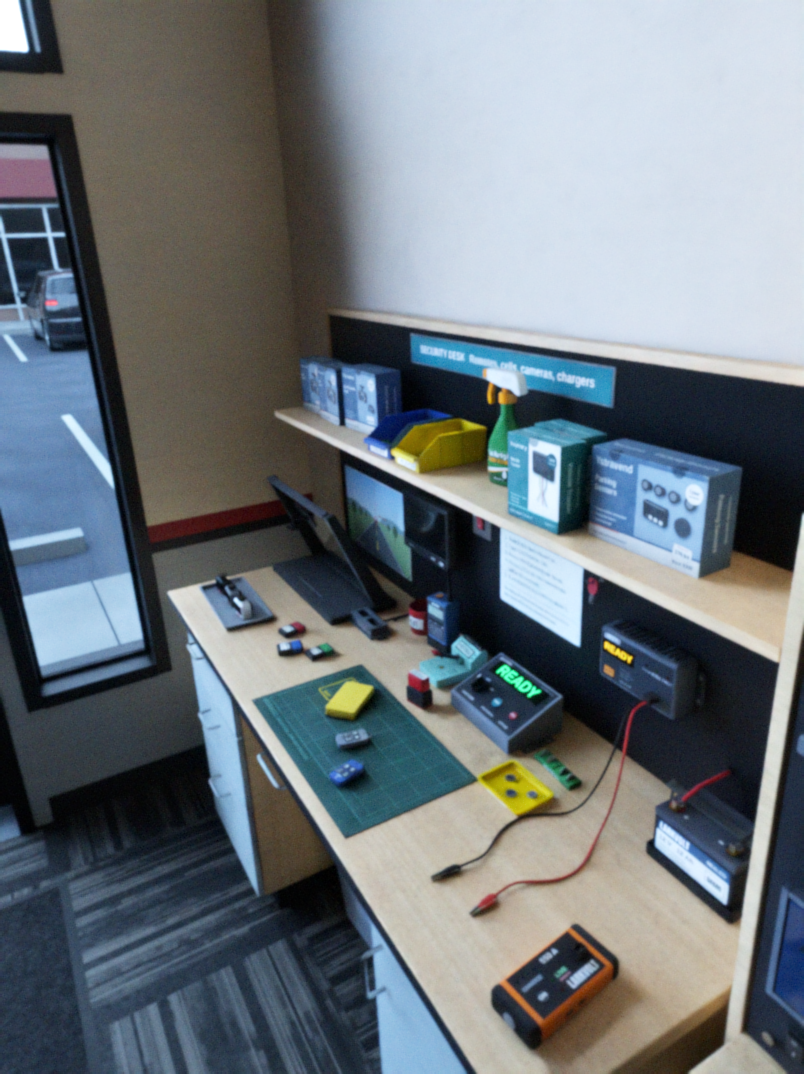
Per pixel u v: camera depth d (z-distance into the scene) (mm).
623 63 1191
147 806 2725
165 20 2141
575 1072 941
